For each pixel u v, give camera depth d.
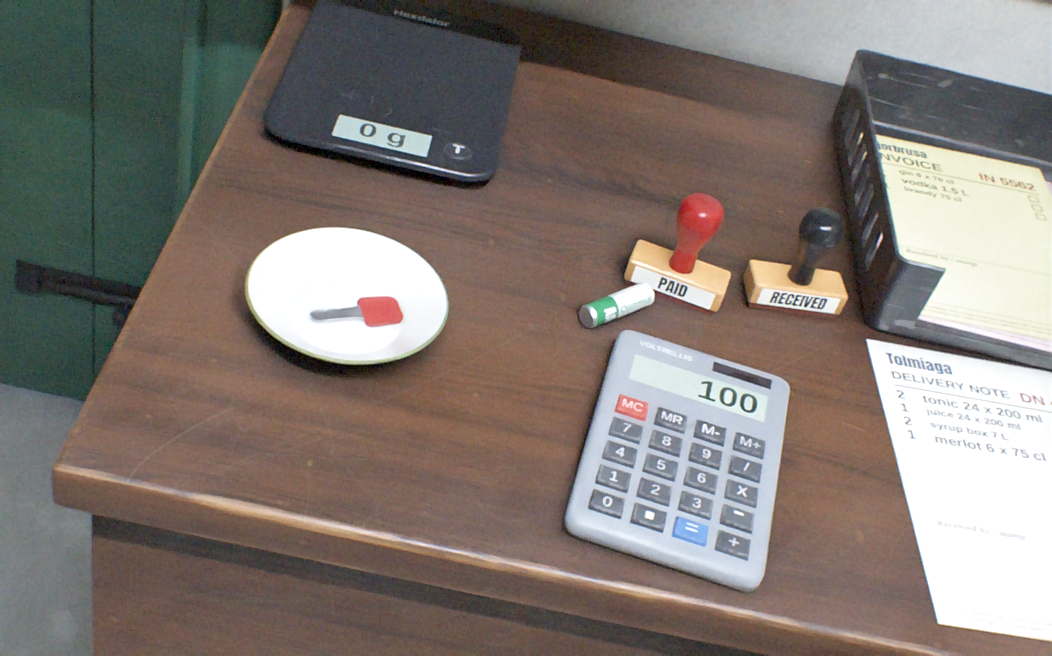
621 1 1.023
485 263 0.783
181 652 0.726
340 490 0.631
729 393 0.714
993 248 0.904
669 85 0.989
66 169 1.377
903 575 0.666
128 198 1.394
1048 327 0.847
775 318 0.803
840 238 0.774
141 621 0.710
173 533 0.658
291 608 0.690
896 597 0.654
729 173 0.915
